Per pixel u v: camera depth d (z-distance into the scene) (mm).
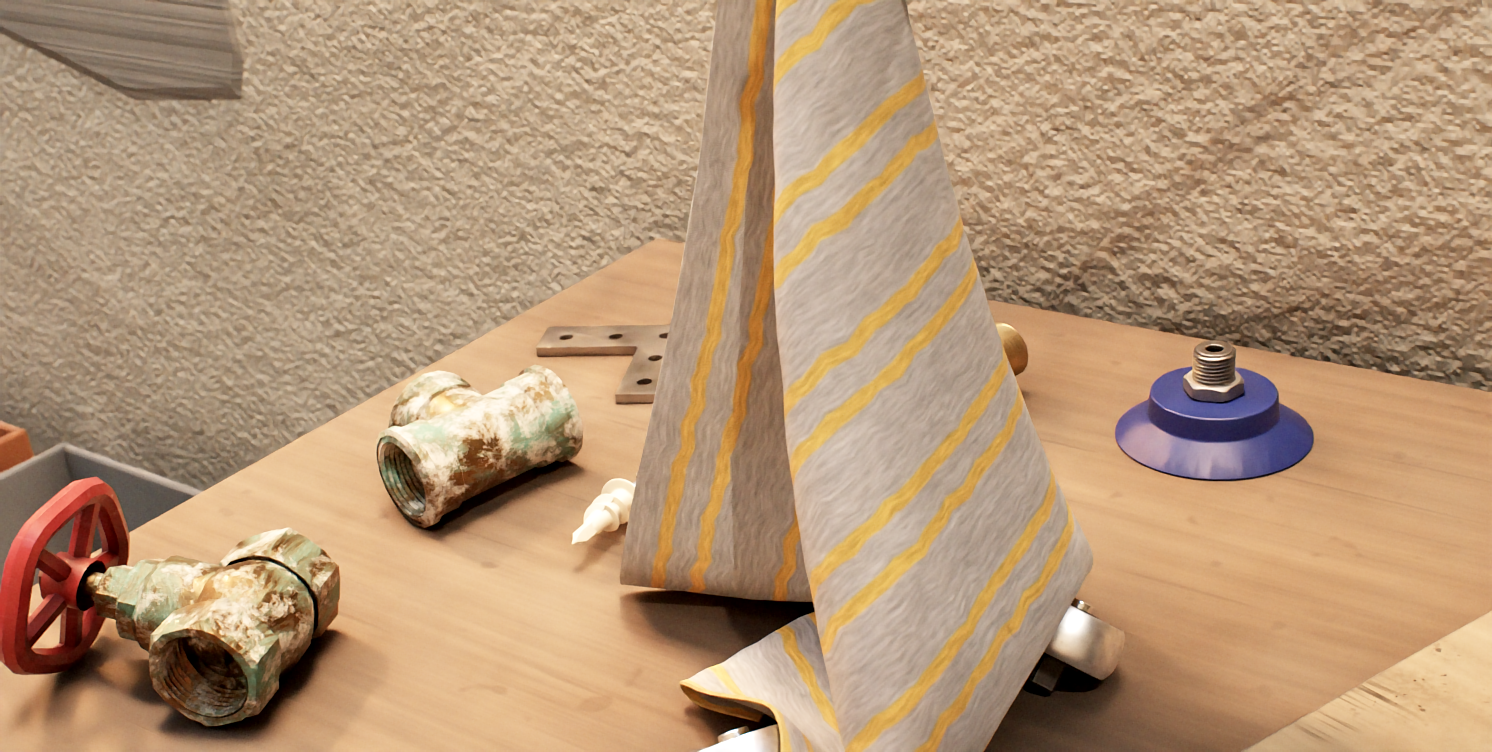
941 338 421
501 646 515
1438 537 522
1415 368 635
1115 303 697
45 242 1161
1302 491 551
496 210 890
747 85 438
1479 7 574
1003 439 434
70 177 1112
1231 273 662
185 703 490
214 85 983
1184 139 651
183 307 1097
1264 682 468
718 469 488
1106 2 648
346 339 1010
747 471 488
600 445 622
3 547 1144
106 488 519
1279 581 508
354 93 919
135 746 489
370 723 488
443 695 496
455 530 578
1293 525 534
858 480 408
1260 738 448
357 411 665
